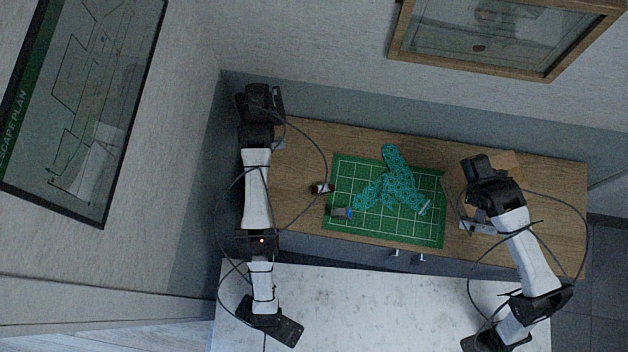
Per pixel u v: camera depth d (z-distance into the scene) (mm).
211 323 2136
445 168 1503
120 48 748
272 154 1522
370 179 1494
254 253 1133
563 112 1246
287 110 1552
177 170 1130
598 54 985
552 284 988
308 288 1437
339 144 1528
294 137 1536
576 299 2144
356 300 1427
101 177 756
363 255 1823
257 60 1267
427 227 1453
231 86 1450
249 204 1077
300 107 1511
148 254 1030
